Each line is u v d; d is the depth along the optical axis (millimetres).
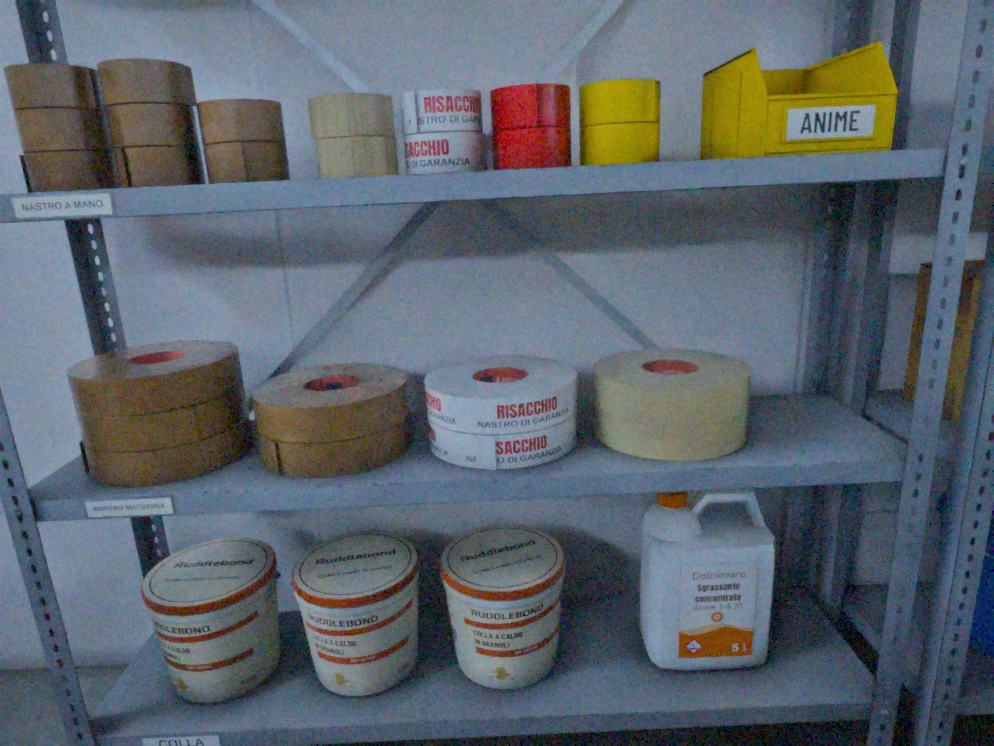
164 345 1018
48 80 796
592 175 748
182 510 859
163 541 1188
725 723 962
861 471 852
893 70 970
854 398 1119
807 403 1067
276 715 982
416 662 1077
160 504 854
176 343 1028
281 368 1099
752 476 853
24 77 791
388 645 994
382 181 747
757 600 990
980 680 983
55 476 924
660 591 994
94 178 844
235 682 1009
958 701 955
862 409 1096
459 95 807
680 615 994
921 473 846
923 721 973
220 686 1000
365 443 881
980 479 852
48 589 884
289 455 875
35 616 896
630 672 1033
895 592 898
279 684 1044
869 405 1082
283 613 1220
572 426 921
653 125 826
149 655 1125
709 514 1051
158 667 1095
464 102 812
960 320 930
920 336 1018
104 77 800
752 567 972
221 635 973
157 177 826
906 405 1037
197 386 880
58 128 811
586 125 839
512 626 964
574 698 986
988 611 1006
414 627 1044
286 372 1101
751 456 879
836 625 1217
